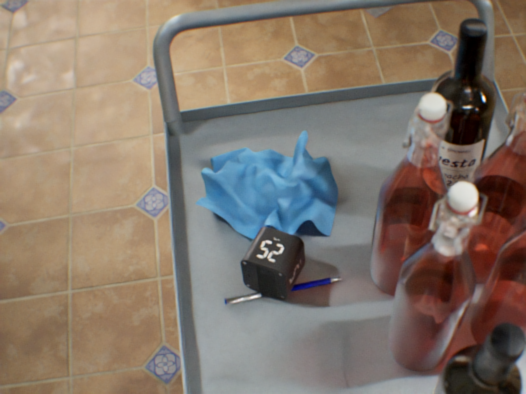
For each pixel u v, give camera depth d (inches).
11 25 85.70
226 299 34.58
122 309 65.66
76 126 76.94
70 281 67.14
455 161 33.02
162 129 76.66
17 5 87.60
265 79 80.43
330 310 34.68
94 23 85.54
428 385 32.75
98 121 77.29
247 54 82.50
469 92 30.11
